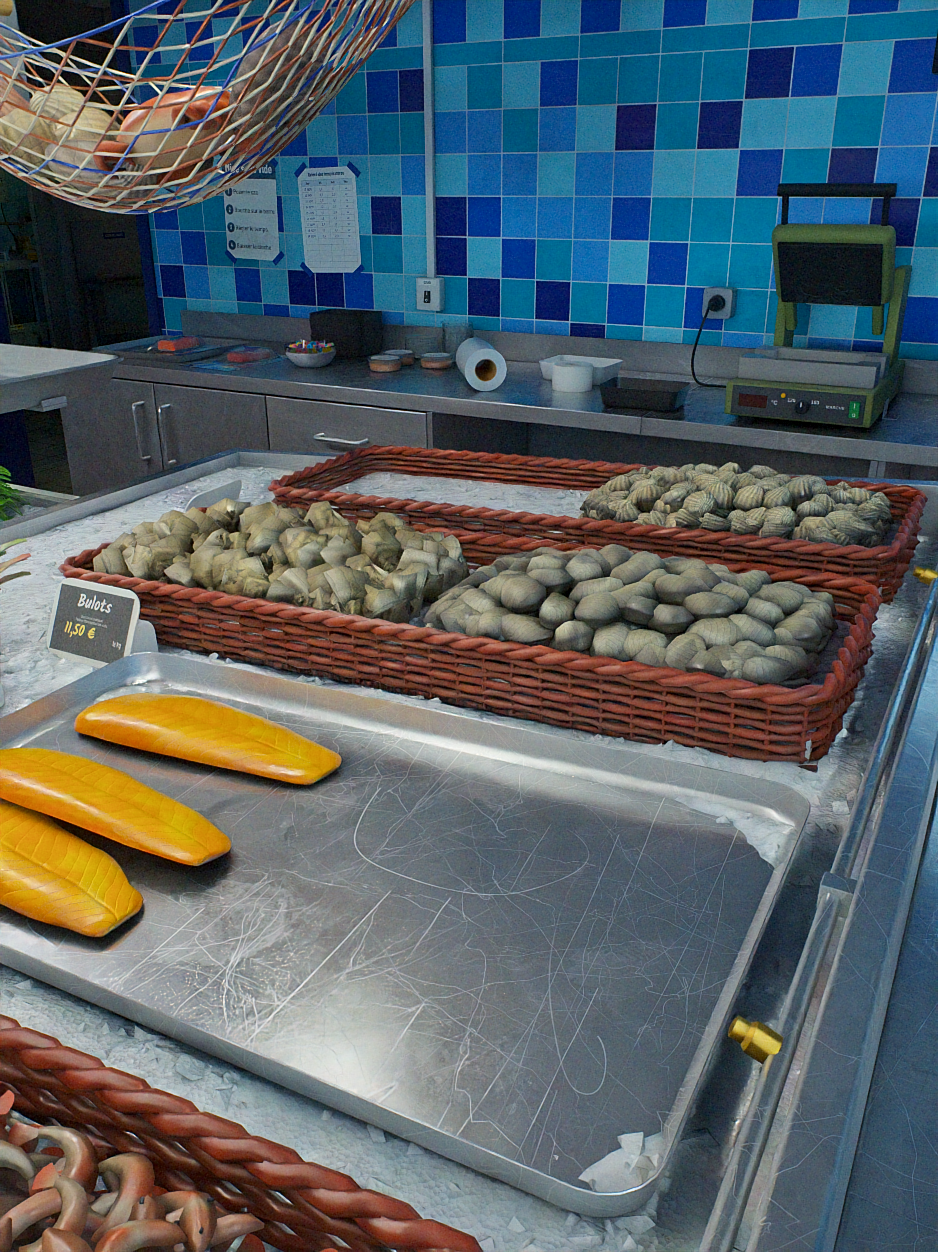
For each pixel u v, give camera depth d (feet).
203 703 2.448
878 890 1.474
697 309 8.850
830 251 7.020
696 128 8.356
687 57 8.207
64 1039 1.510
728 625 2.306
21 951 1.708
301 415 8.895
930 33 7.400
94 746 2.368
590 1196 1.176
